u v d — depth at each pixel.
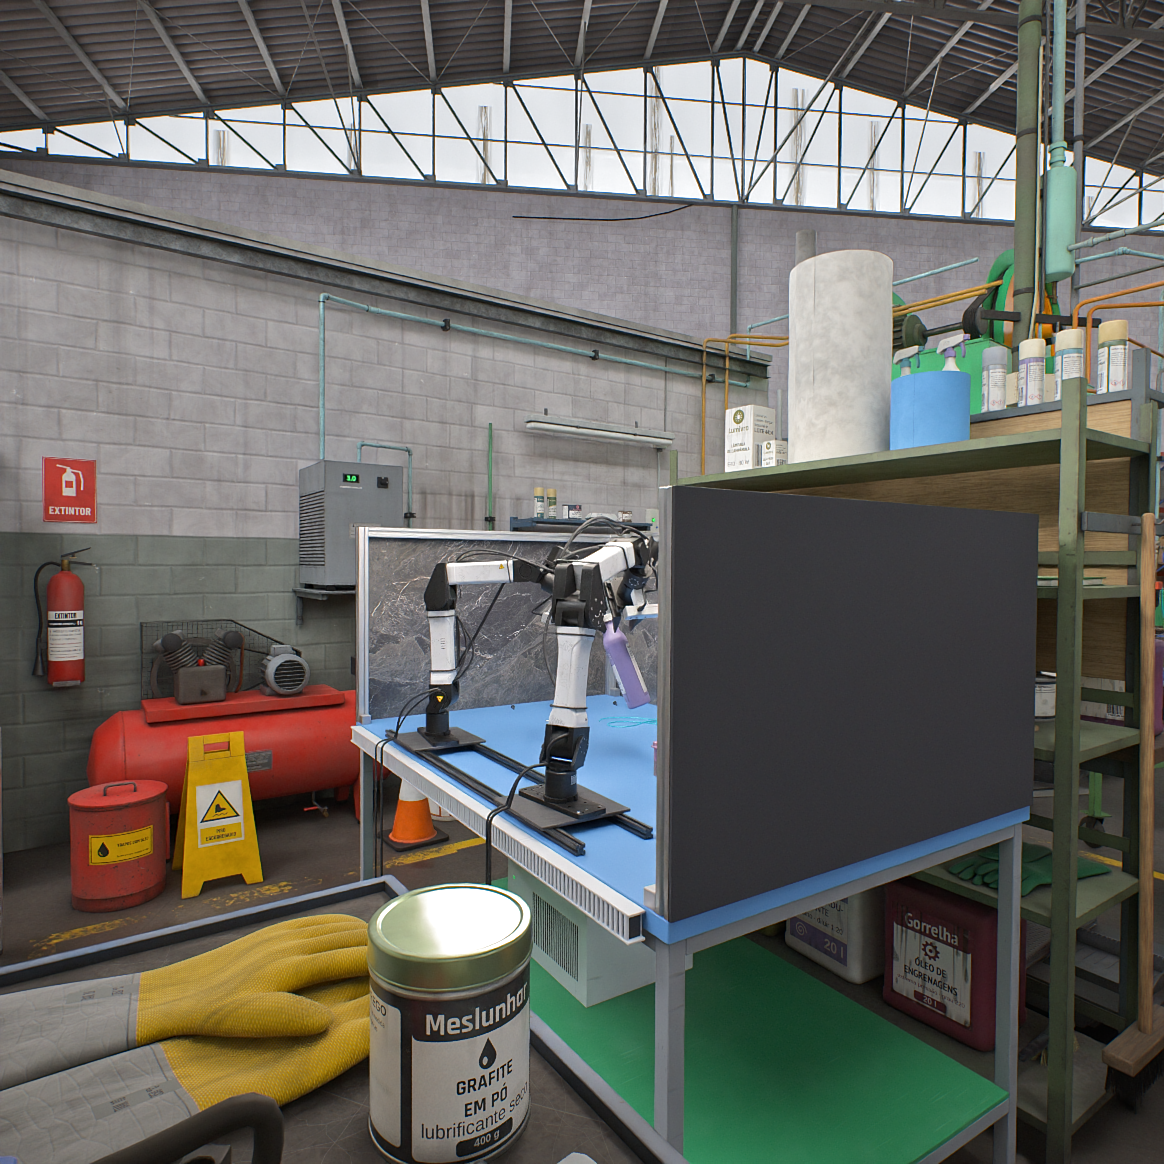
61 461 3.453
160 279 3.667
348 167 12.560
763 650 1.114
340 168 12.555
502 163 12.887
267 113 12.391
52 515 3.438
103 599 3.562
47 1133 0.413
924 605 1.330
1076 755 1.574
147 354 3.643
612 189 13.134
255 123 12.326
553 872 1.245
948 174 13.858
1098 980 2.038
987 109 13.662
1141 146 13.864
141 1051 0.487
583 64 11.978
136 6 9.879
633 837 1.353
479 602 2.537
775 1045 1.702
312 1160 0.418
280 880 3.097
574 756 1.433
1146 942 1.652
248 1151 0.424
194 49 11.007
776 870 1.140
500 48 12.194
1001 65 12.571
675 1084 1.061
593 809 1.395
